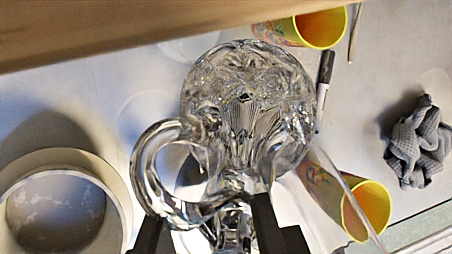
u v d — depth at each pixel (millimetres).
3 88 516
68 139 533
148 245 114
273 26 528
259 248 102
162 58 566
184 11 61
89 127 540
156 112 561
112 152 545
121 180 483
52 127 529
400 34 663
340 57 633
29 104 523
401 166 617
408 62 665
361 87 641
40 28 56
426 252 660
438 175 673
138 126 555
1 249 452
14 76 520
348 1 69
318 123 602
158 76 564
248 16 64
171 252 131
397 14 663
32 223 514
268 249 98
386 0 659
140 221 551
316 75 622
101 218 535
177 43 533
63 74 534
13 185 415
